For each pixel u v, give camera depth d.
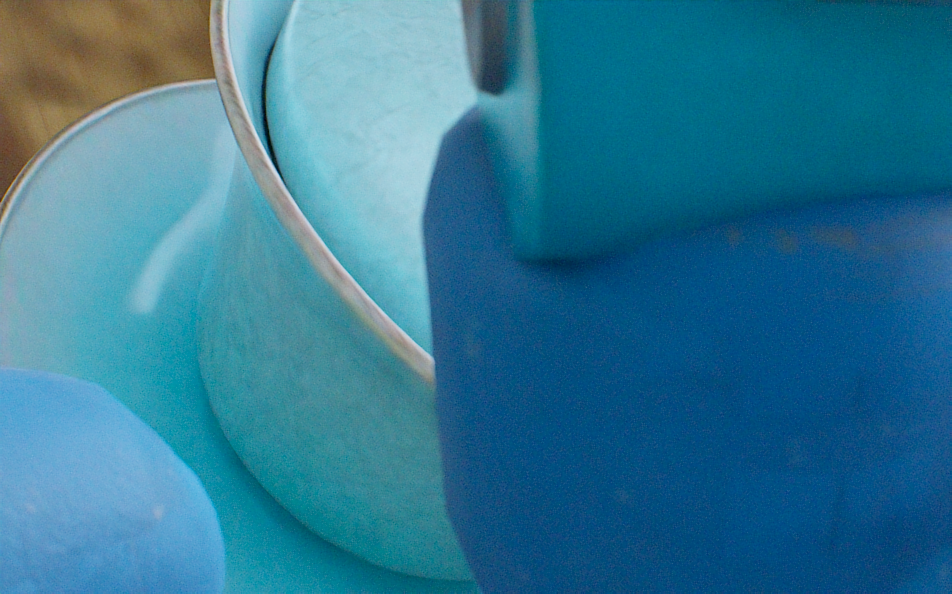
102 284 0.150
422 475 0.117
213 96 0.179
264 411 0.128
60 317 0.140
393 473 0.119
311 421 0.121
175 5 0.225
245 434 0.133
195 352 0.153
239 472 0.145
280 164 0.112
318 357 0.113
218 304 0.133
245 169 0.113
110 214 0.157
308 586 0.139
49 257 0.144
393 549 0.133
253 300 0.121
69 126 0.153
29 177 0.144
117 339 0.146
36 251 0.142
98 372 0.141
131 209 0.160
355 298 0.094
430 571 0.138
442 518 0.124
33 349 0.133
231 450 0.146
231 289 0.128
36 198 0.145
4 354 0.128
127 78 0.203
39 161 0.146
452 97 0.111
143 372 0.146
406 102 0.109
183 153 0.172
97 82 0.198
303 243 0.095
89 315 0.145
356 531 0.132
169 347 0.151
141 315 0.152
